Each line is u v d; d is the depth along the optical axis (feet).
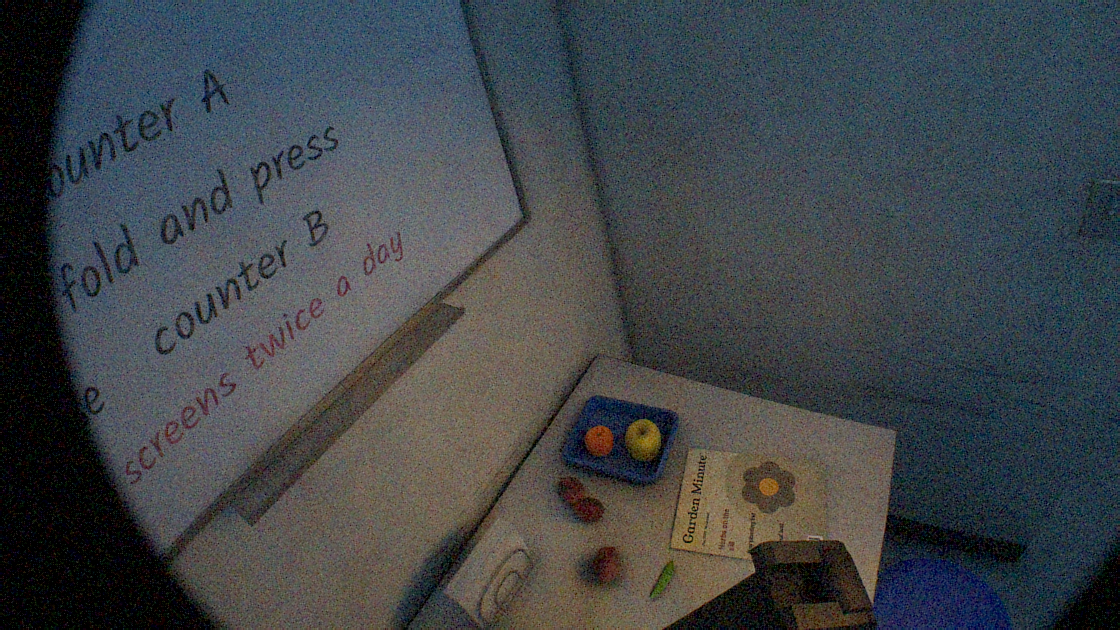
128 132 1.431
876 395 4.012
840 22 2.747
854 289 3.596
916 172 2.980
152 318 1.545
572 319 4.066
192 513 1.658
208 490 1.724
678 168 3.730
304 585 2.142
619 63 3.496
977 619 2.892
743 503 3.064
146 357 1.528
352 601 2.392
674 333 4.705
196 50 1.592
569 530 3.090
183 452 1.642
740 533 2.906
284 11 1.854
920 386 3.769
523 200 3.282
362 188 2.273
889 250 3.319
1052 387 3.255
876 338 3.727
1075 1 2.177
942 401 3.747
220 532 1.790
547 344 3.793
